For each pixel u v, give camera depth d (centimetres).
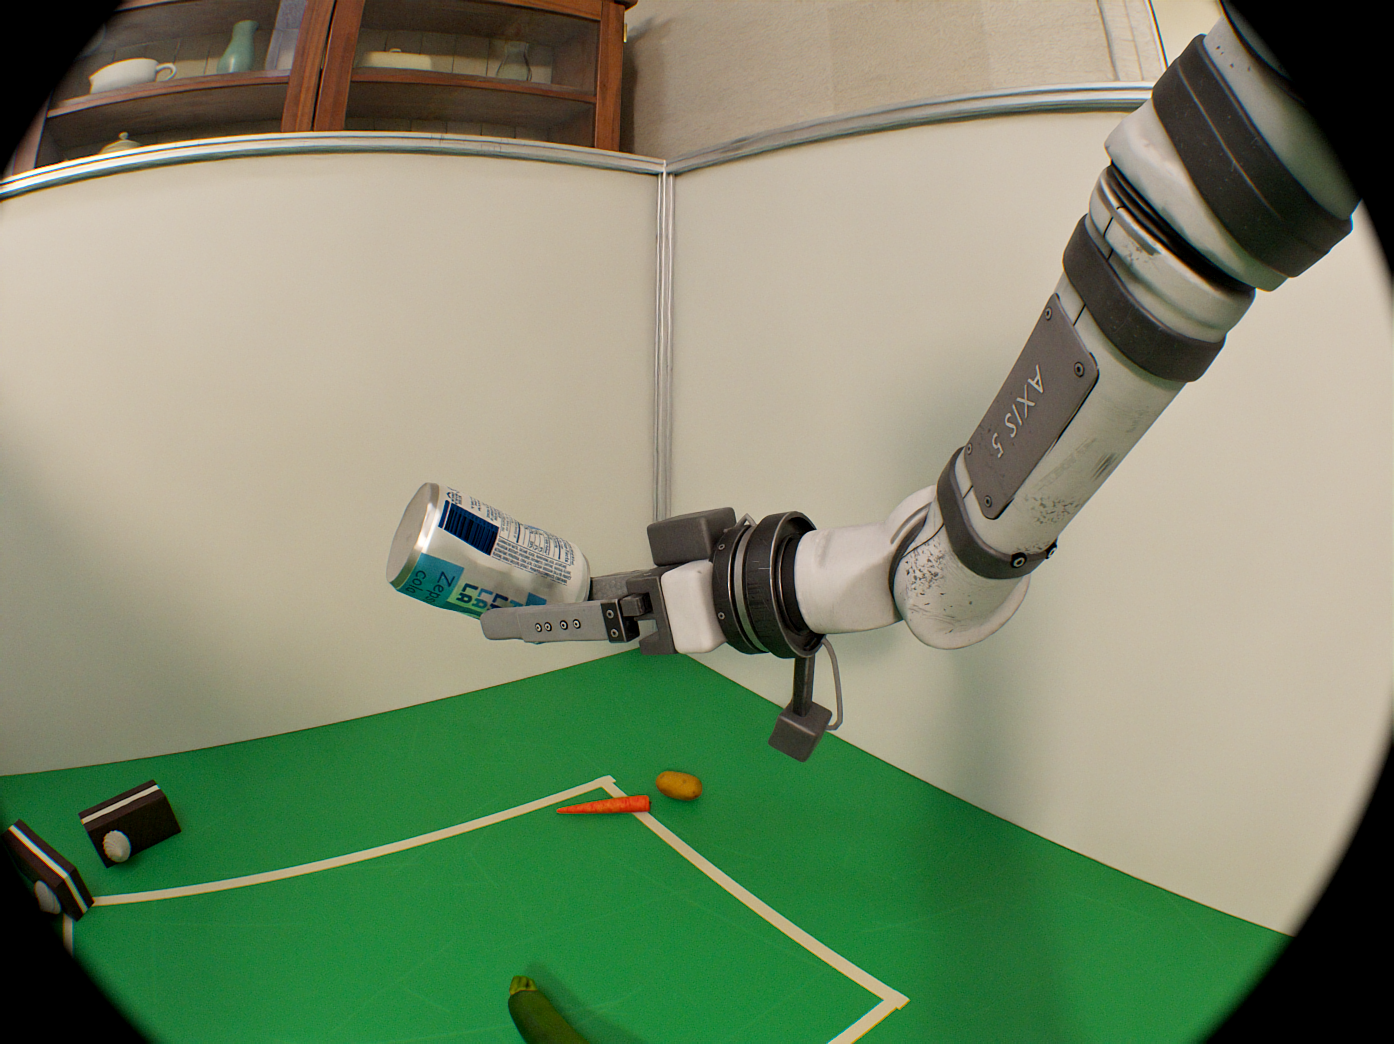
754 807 69.3
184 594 65.7
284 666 75.2
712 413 94.3
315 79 80.1
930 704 70.9
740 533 32.9
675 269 96.2
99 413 55.2
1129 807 50.8
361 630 81.2
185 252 57.9
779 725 34.0
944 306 63.3
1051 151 49.6
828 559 30.1
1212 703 44.0
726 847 62.8
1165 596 48.1
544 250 86.0
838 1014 40.9
